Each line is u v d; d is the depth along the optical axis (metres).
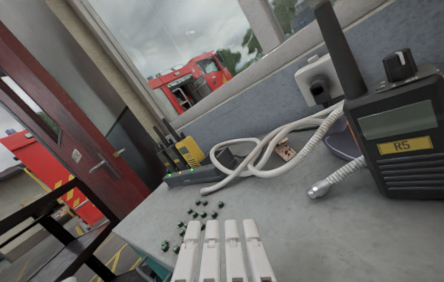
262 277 0.126
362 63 0.370
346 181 0.239
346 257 0.167
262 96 0.532
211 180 0.490
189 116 0.906
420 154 0.151
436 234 0.148
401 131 0.149
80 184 1.186
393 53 0.139
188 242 0.167
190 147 0.529
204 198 0.440
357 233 0.179
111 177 0.991
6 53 0.745
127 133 1.217
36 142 3.737
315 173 0.287
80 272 2.573
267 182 0.343
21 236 7.410
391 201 0.186
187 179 0.566
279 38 0.513
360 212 0.194
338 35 0.146
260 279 0.124
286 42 0.500
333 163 0.282
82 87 1.198
